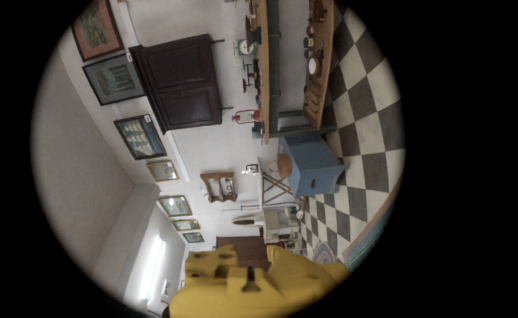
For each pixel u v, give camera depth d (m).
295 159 1.693
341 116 1.570
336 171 1.551
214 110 1.943
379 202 1.079
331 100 1.724
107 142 2.662
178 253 4.375
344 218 1.612
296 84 1.931
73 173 1.987
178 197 3.367
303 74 1.854
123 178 2.974
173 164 2.866
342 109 1.537
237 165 2.787
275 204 3.191
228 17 1.570
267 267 3.619
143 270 2.800
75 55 1.826
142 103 2.204
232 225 4.034
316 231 2.396
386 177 1.009
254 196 3.270
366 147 1.237
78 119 2.144
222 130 2.387
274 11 1.136
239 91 2.032
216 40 1.702
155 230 3.451
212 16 1.573
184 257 4.647
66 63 1.884
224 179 2.886
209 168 2.871
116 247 2.229
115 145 2.690
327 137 1.914
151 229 3.309
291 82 1.922
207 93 1.832
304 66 1.799
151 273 2.936
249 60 1.811
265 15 1.094
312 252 2.556
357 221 1.374
